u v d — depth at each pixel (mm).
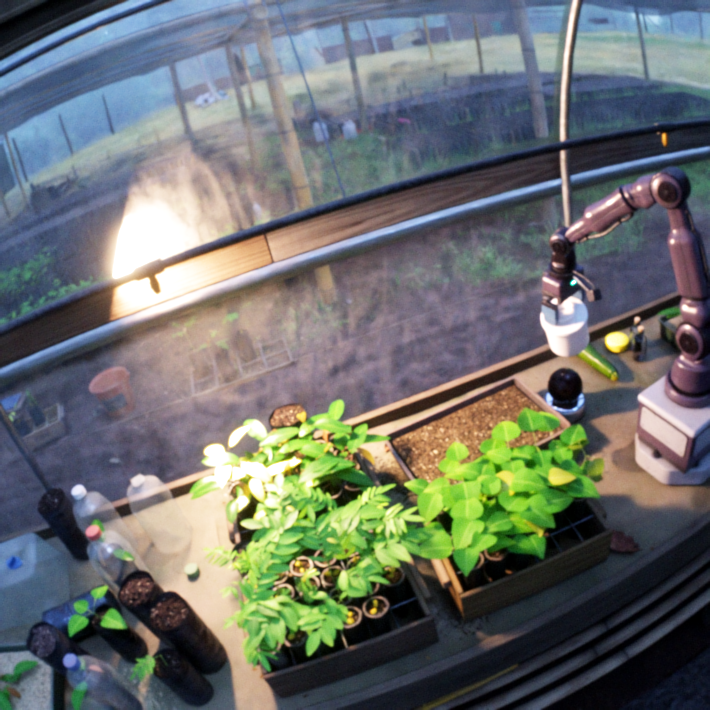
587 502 1021
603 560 992
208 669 961
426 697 912
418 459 1299
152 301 1299
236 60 6743
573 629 952
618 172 1534
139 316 1359
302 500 961
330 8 4825
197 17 2722
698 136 1500
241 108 7086
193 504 1395
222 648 990
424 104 8481
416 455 1311
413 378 2970
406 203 1363
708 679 1261
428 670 874
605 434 1275
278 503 992
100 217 7073
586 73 10319
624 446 1229
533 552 860
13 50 523
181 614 910
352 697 857
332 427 1178
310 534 899
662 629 1247
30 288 5353
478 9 9638
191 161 9268
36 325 1234
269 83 3050
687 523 998
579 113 6425
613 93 7813
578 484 926
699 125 922
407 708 918
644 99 6878
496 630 944
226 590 888
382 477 1341
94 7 532
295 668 868
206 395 3260
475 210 1470
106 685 825
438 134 6497
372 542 881
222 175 7904
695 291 933
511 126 6251
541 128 3656
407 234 1449
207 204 6076
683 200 870
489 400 1407
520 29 3281
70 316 1252
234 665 989
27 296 5242
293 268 1408
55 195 10900
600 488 1156
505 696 1243
